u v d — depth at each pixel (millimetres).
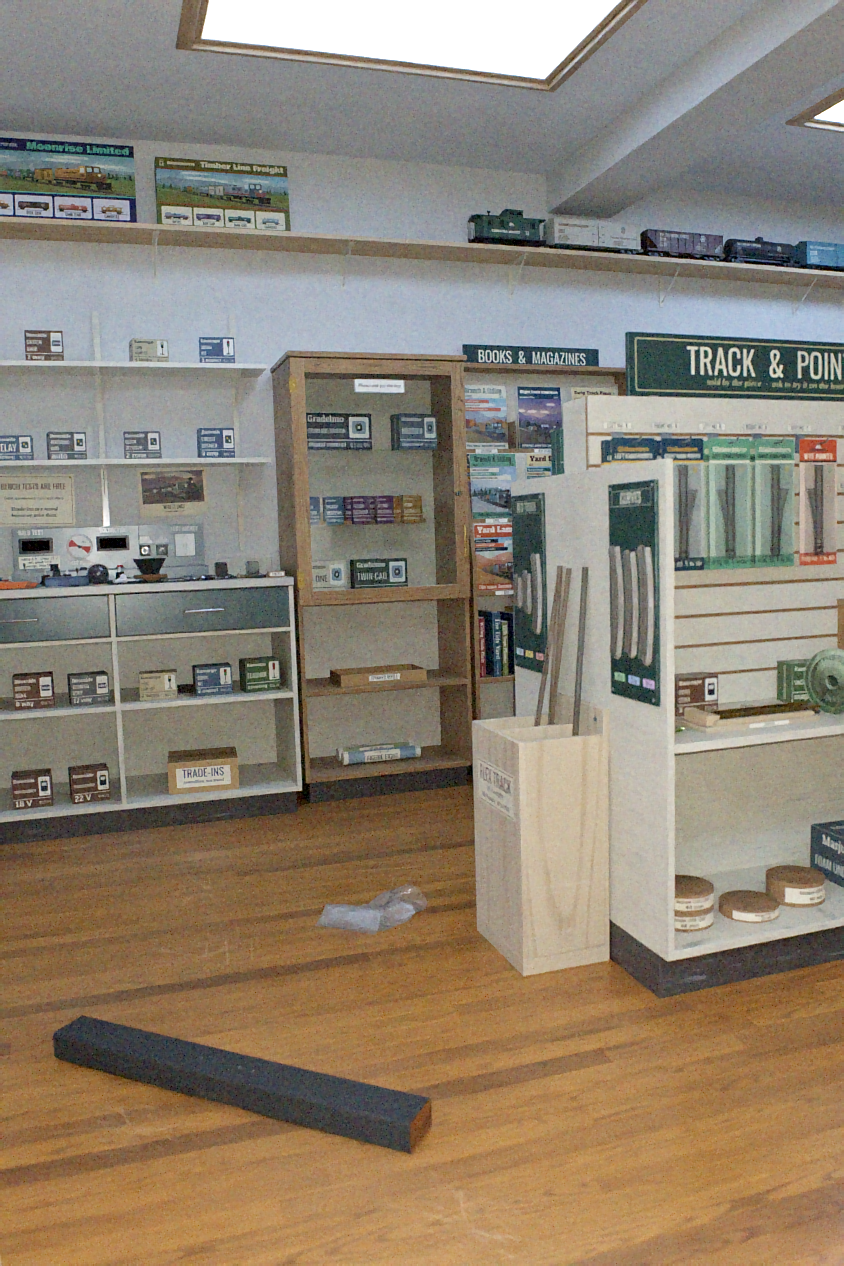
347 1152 1628
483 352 4235
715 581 2476
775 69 2954
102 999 2212
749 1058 1875
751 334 4692
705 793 2543
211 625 3518
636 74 3336
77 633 3375
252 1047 1985
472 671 4057
